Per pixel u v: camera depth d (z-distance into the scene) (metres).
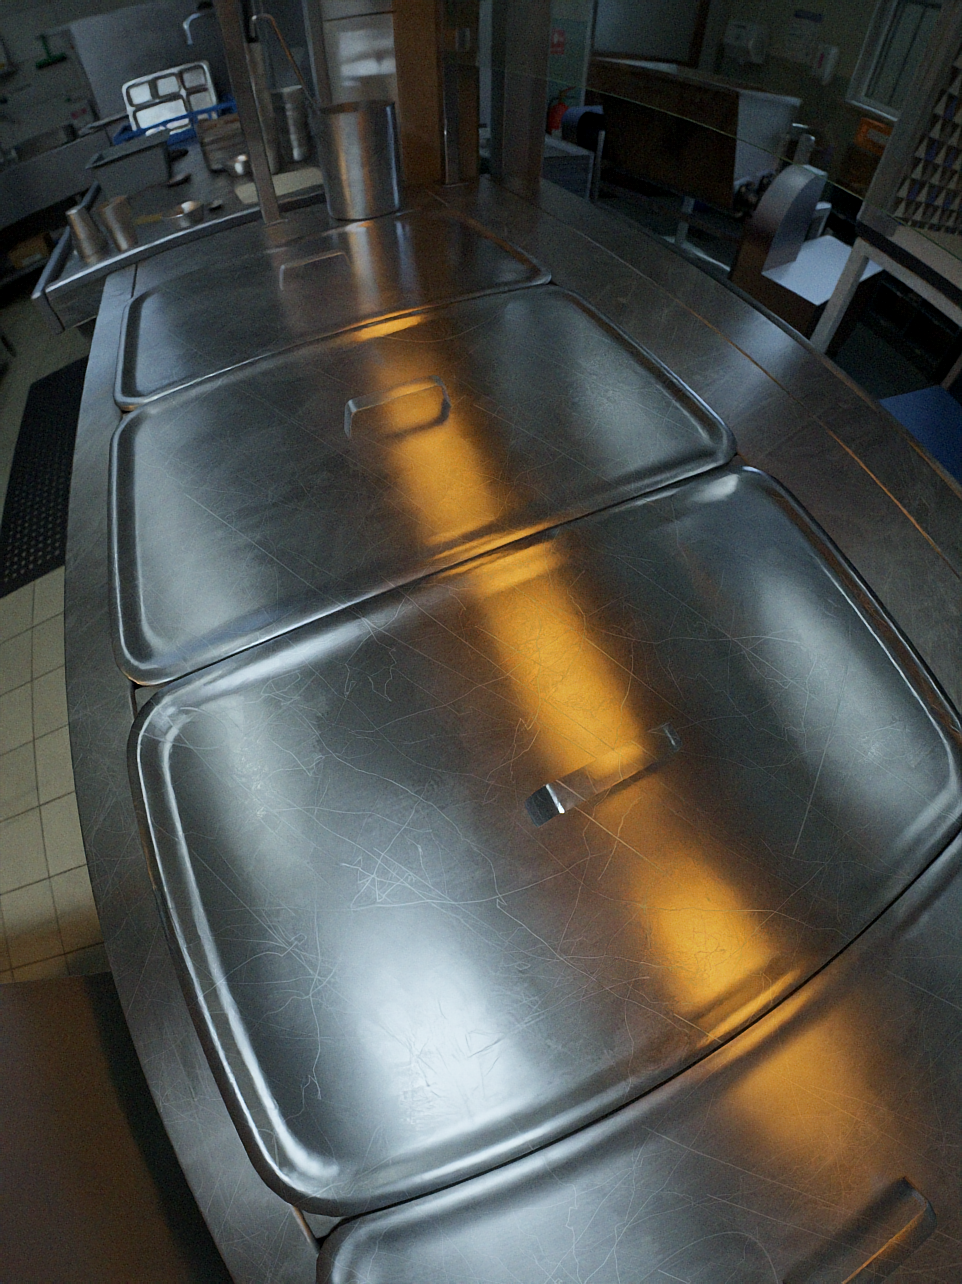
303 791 0.275
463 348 0.474
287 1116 0.188
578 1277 0.145
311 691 0.304
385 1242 0.155
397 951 0.235
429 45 0.560
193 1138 0.178
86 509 0.384
